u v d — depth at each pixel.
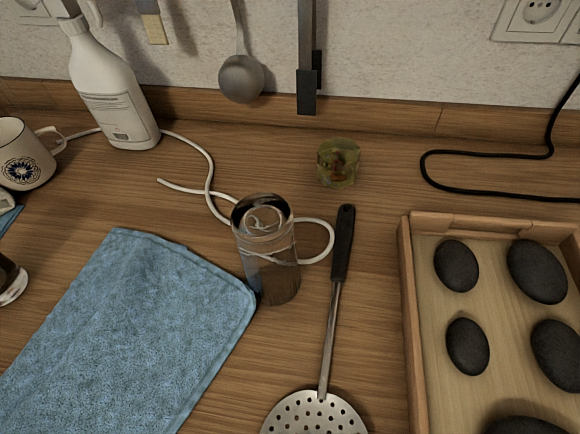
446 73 0.487
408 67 0.489
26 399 0.314
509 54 0.452
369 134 0.570
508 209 0.458
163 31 0.441
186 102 0.586
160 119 0.621
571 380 0.300
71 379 0.322
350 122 0.563
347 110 0.545
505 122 0.515
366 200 0.478
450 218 0.396
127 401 0.324
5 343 0.369
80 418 0.311
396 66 0.491
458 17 0.427
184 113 0.607
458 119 0.524
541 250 0.380
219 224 0.461
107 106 0.494
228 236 0.448
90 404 0.318
